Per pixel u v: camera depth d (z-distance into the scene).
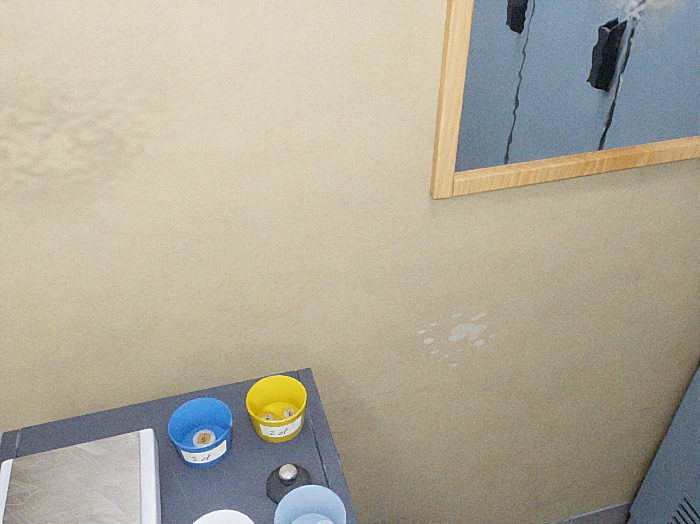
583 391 1.184
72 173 0.665
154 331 0.820
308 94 0.684
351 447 1.090
